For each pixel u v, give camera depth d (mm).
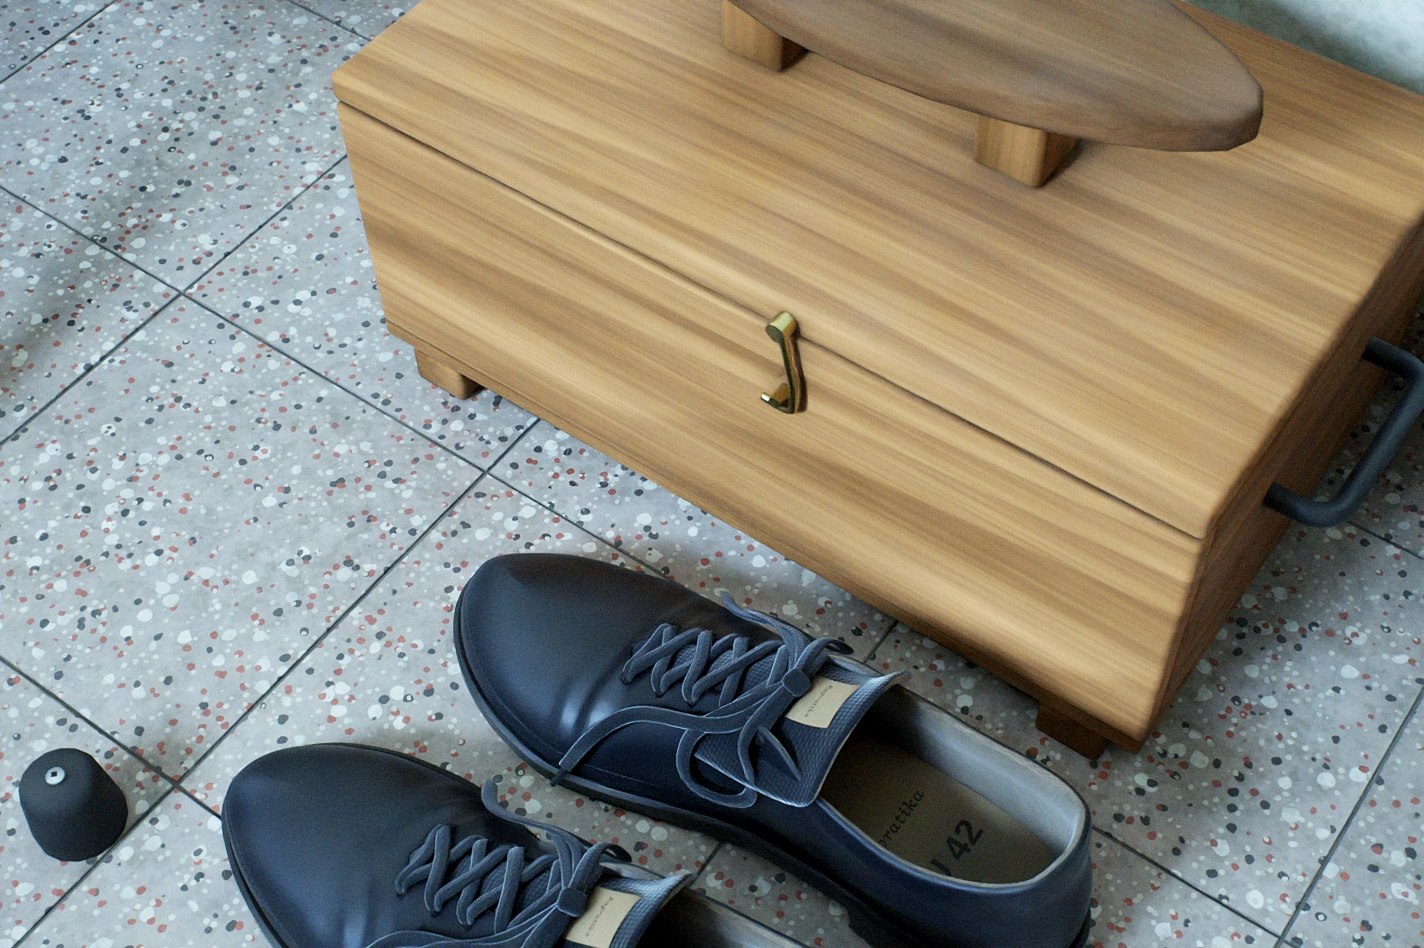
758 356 733
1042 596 725
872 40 689
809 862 736
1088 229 720
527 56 789
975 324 692
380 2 1098
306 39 1080
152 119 1041
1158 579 675
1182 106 663
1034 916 672
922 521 741
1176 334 687
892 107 764
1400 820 766
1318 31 816
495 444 896
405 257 850
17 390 924
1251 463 654
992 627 761
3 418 913
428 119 767
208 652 829
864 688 698
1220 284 701
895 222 725
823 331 696
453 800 737
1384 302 747
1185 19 692
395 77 783
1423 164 737
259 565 857
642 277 745
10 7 1103
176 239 984
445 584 848
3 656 830
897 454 720
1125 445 656
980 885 664
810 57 784
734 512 824
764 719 702
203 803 785
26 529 872
